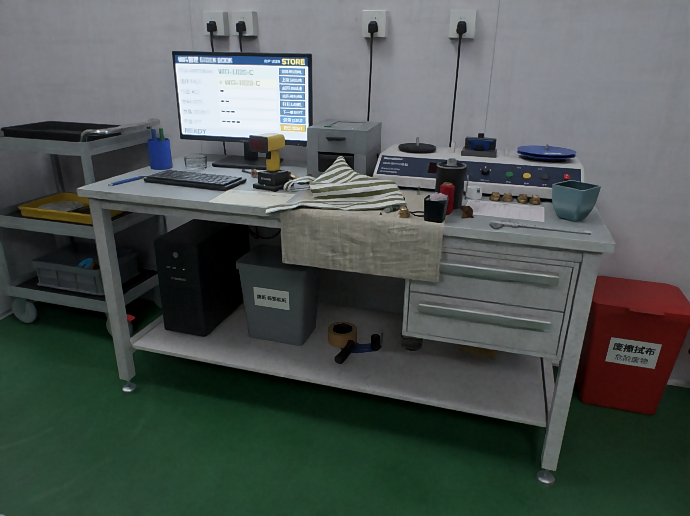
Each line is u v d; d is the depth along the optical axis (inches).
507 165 62.31
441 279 54.06
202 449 63.35
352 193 57.97
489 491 57.97
